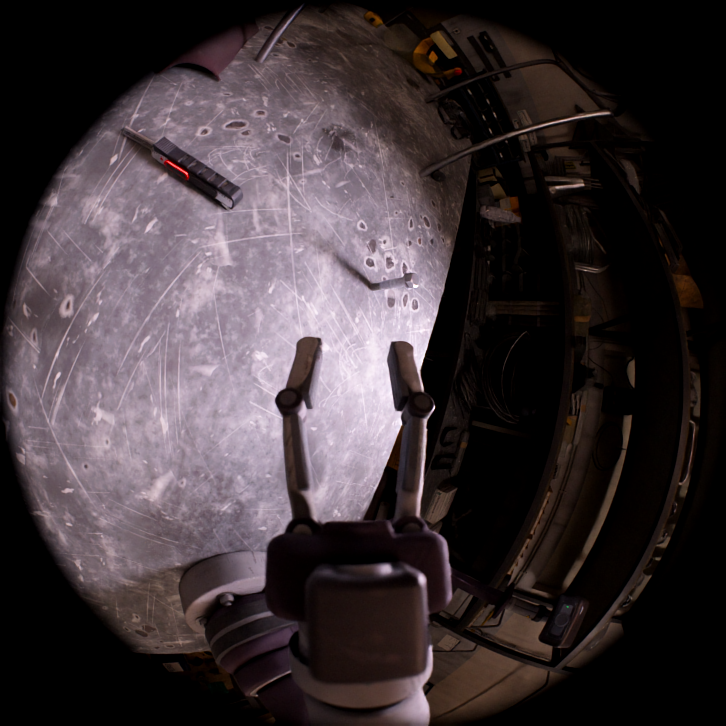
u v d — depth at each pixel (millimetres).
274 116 126
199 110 68
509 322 1363
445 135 424
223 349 162
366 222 257
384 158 260
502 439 1745
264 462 200
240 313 169
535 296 1393
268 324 190
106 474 79
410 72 264
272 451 206
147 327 110
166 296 118
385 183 271
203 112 73
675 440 324
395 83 236
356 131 209
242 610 101
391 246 299
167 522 117
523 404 1478
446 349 2264
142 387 111
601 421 1197
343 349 261
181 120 63
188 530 132
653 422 609
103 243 64
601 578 434
